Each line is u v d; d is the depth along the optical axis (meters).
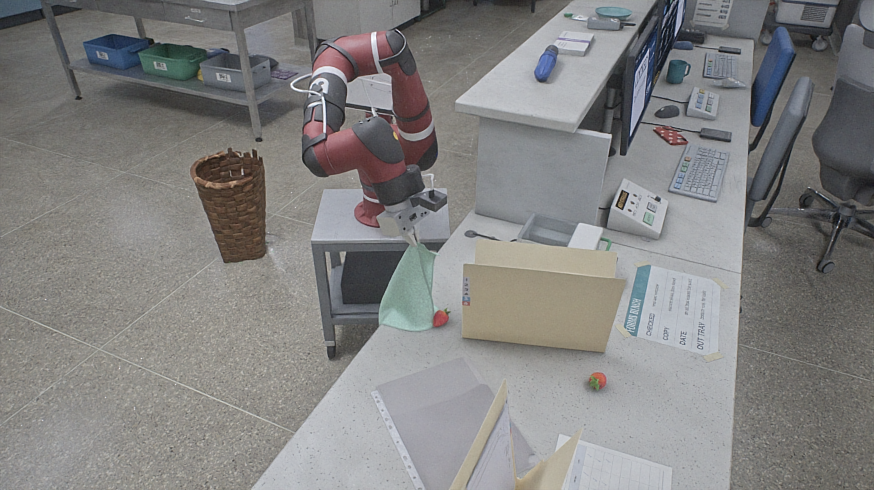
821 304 2.611
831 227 3.128
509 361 1.309
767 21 5.785
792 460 1.955
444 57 5.451
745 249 2.954
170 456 1.947
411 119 1.656
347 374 1.273
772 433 2.043
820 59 5.500
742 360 2.327
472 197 3.353
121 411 2.096
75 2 3.975
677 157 2.148
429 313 1.395
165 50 4.346
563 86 1.722
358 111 4.375
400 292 1.401
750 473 1.914
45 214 3.166
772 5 7.253
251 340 2.395
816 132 2.762
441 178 3.535
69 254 2.869
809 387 2.216
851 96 2.530
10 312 2.521
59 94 4.604
